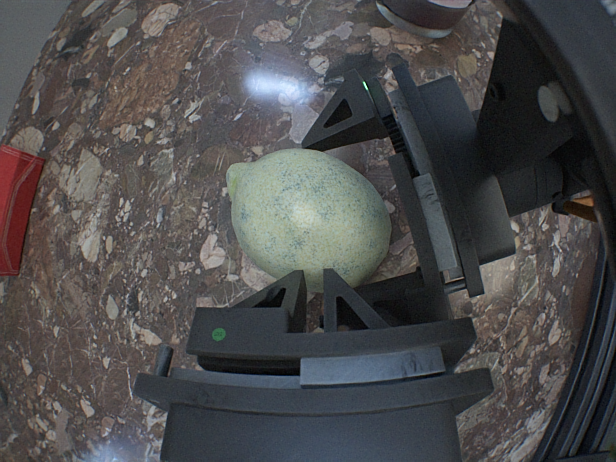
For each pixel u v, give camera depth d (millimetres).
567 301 266
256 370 85
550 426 245
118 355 250
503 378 257
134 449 239
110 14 285
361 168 272
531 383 257
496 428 251
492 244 103
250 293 260
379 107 161
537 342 261
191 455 56
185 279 259
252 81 277
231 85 276
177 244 262
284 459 56
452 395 60
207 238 263
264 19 285
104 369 247
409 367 70
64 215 260
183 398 65
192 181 267
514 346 261
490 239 104
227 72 277
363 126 154
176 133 271
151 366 250
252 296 109
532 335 262
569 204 104
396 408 61
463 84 284
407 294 116
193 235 263
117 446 238
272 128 273
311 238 131
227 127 272
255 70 278
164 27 282
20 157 223
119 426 241
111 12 285
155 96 274
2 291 248
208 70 277
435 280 111
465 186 108
